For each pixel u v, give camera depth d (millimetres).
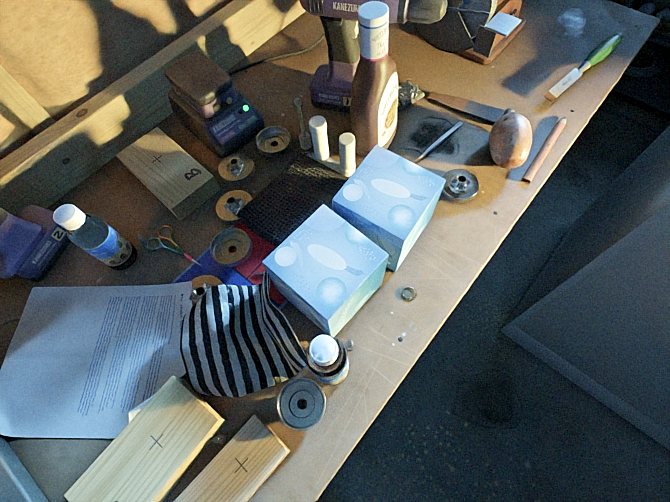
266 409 510
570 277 952
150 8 685
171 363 540
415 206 510
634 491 1200
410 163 540
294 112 746
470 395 1343
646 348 956
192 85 632
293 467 479
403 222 500
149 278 602
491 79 764
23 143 655
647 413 1171
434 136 704
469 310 1477
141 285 597
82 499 440
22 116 616
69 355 552
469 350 1411
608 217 1018
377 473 1250
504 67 777
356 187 524
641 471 1223
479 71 775
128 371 538
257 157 701
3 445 493
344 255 481
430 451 1272
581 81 751
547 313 1137
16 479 463
